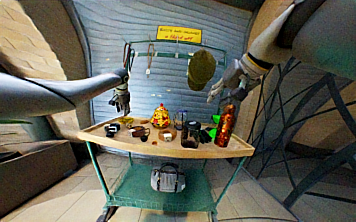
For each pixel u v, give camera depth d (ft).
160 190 1.742
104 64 2.462
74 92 0.471
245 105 3.109
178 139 1.267
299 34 0.225
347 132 3.923
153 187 1.762
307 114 4.226
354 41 0.173
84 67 2.285
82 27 2.096
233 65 0.481
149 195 1.637
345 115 1.451
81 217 1.453
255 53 0.328
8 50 1.741
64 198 1.685
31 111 0.378
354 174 3.808
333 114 3.891
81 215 1.471
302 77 3.509
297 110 1.767
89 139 0.881
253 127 3.062
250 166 3.239
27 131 1.959
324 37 0.196
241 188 2.221
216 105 3.358
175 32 1.623
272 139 4.525
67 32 1.957
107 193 1.265
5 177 1.533
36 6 1.718
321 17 0.203
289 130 4.530
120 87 1.007
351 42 0.175
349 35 0.177
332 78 1.553
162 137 1.141
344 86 3.807
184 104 3.200
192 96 3.172
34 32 1.683
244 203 1.840
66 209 1.554
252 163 3.436
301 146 4.391
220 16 2.428
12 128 2.684
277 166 3.253
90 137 0.873
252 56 0.355
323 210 2.151
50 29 1.778
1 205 1.592
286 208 1.932
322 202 2.316
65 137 2.349
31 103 0.367
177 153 0.912
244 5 2.431
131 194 1.566
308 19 0.220
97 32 2.170
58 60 1.809
